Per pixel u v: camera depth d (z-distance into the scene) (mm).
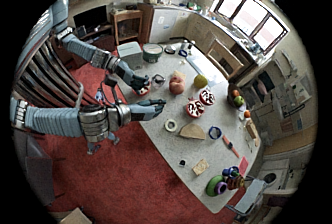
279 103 1042
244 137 527
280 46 528
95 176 786
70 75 322
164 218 731
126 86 468
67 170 667
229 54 744
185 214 792
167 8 998
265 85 1254
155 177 959
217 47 789
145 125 423
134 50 407
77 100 402
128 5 930
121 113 206
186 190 953
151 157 1038
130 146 1031
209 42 1503
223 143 474
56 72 217
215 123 506
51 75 184
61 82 259
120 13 879
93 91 1143
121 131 1066
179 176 371
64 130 130
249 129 539
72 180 638
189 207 850
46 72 152
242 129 545
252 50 1049
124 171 909
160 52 502
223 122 522
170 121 434
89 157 852
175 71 548
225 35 1178
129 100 447
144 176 938
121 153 978
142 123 423
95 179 770
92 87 1158
